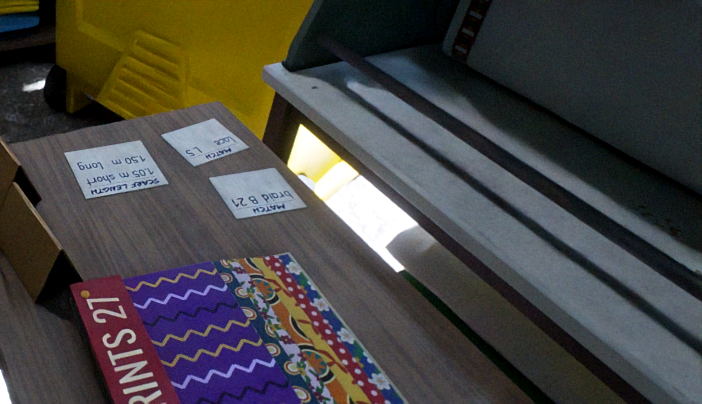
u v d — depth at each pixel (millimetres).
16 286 534
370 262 547
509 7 646
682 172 538
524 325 813
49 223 594
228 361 453
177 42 1492
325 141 696
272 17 1259
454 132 561
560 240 511
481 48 686
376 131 636
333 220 589
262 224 587
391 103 676
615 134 580
